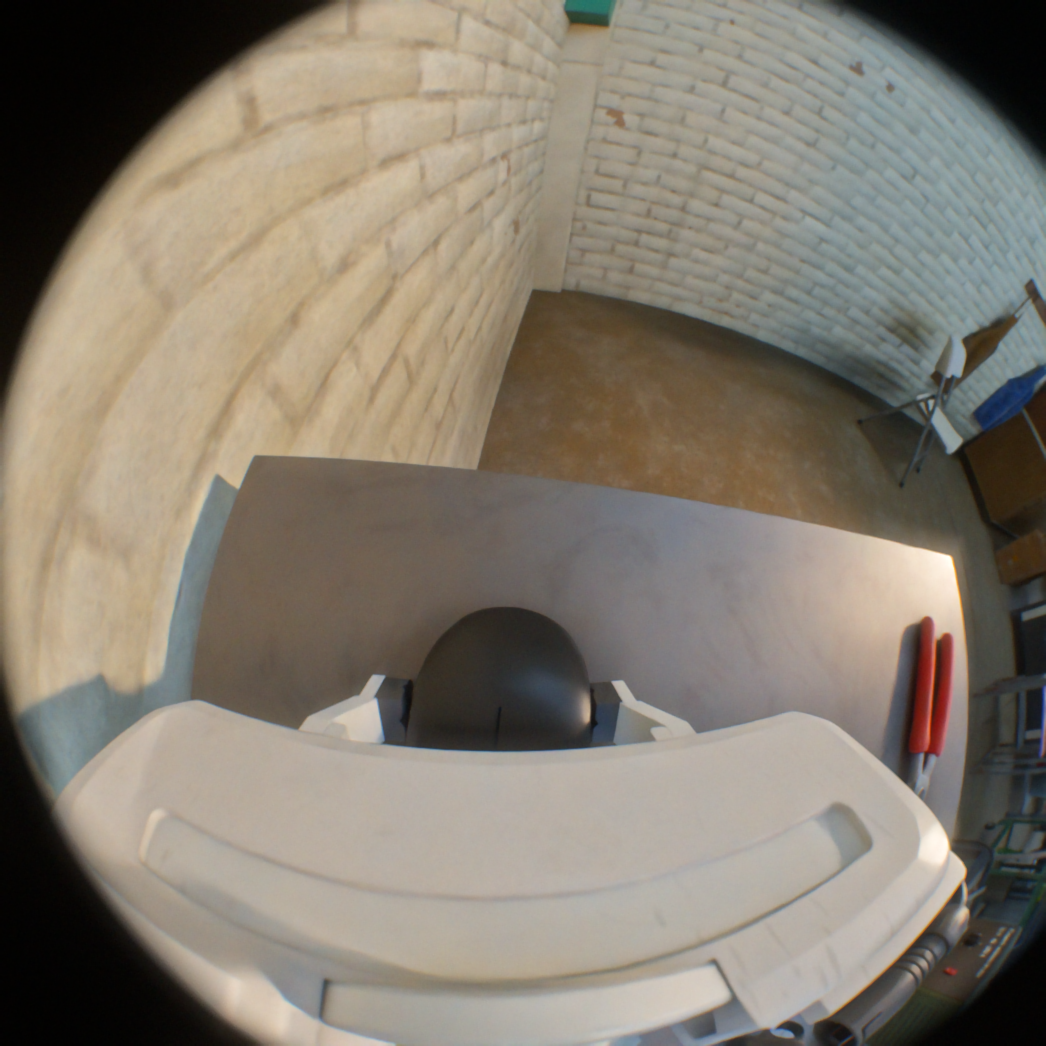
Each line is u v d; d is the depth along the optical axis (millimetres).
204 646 105
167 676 101
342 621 129
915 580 196
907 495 1538
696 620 156
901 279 1021
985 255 550
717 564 169
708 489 1235
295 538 136
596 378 1343
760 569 172
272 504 139
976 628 1334
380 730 92
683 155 816
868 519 1373
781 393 1561
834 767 62
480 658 106
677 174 912
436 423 641
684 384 1425
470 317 687
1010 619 1500
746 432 1388
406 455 510
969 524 1687
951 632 188
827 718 148
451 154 286
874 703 155
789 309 1474
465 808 51
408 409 482
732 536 176
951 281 843
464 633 115
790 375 1654
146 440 82
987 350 1007
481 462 1120
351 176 156
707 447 1309
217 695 99
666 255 1332
